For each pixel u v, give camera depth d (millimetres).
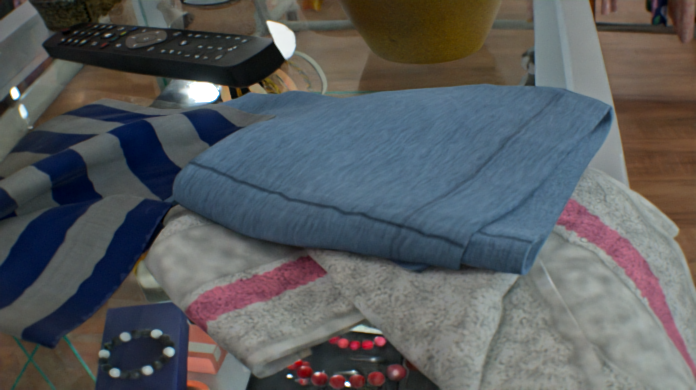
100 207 393
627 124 1980
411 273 312
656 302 316
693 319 337
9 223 390
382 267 318
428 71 2329
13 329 333
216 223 366
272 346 304
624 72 2216
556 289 300
